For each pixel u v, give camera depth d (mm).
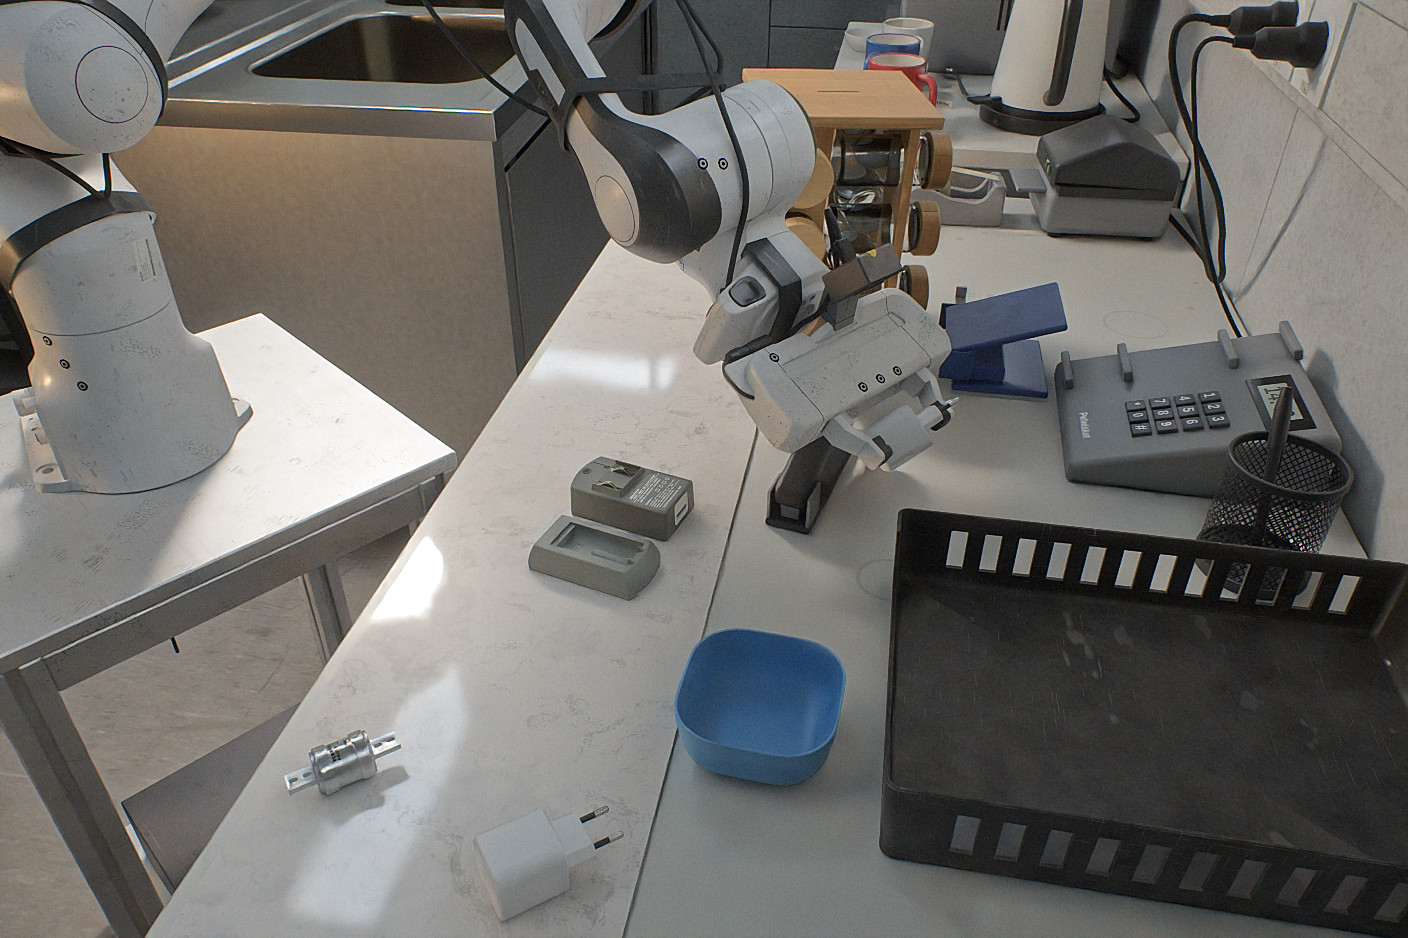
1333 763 642
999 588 774
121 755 1583
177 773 1245
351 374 1702
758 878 580
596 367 1054
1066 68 1404
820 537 832
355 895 567
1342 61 849
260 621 1827
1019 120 1503
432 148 1465
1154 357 990
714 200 738
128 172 1552
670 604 762
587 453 925
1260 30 894
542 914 558
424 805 616
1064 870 565
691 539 825
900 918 560
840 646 731
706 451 928
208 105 1474
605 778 632
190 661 1747
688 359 1069
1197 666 710
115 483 874
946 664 711
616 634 736
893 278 1007
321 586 1329
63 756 787
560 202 1855
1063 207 1315
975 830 602
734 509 857
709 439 945
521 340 1667
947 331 1034
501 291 1578
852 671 711
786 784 615
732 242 830
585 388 1020
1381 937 552
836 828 607
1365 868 519
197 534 833
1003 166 1469
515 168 1582
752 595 775
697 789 630
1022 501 873
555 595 769
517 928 552
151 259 831
